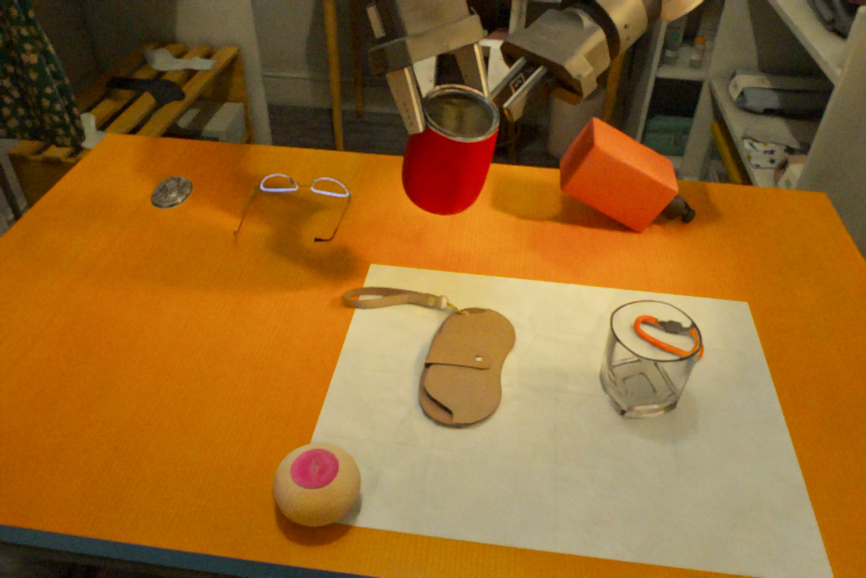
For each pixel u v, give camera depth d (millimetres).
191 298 779
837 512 586
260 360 708
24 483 588
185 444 625
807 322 774
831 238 904
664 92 2529
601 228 907
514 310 777
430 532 564
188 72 1998
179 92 1851
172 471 602
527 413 663
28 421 639
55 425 637
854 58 1146
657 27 2091
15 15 1184
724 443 641
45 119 1317
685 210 910
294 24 2557
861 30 1118
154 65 1997
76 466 603
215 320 753
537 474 610
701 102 2071
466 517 575
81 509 571
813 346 744
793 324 771
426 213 923
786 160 1529
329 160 1025
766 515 583
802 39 1383
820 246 889
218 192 951
